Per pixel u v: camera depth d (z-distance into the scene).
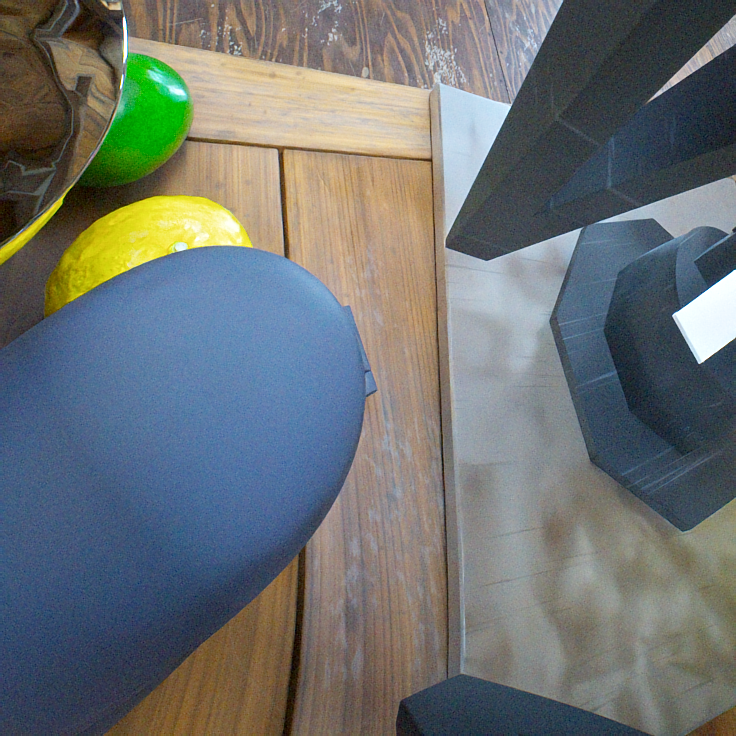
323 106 0.423
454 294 0.396
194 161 0.350
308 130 0.406
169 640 0.114
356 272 0.379
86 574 0.105
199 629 0.118
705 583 0.410
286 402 0.127
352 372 0.141
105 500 0.108
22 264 0.289
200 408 0.118
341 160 0.411
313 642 0.284
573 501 0.378
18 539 0.104
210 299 0.128
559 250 0.475
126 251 0.263
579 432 0.405
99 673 0.110
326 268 0.368
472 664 0.302
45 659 0.106
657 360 0.415
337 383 0.136
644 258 0.469
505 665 0.311
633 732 0.078
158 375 0.117
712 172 0.099
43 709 0.109
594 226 0.501
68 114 0.162
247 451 0.119
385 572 0.311
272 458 0.121
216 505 0.114
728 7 0.068
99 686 0.112
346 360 0.141
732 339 0.395
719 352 0.408
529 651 0.321
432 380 0.376
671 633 0.377
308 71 0.429
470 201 0.103
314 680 0.280
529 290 0.437
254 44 1.279
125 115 0.290
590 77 0.076
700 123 0.096
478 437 0.359
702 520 0.423
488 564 0.328
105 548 0.106
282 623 0.281
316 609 0.289
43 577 0.104
